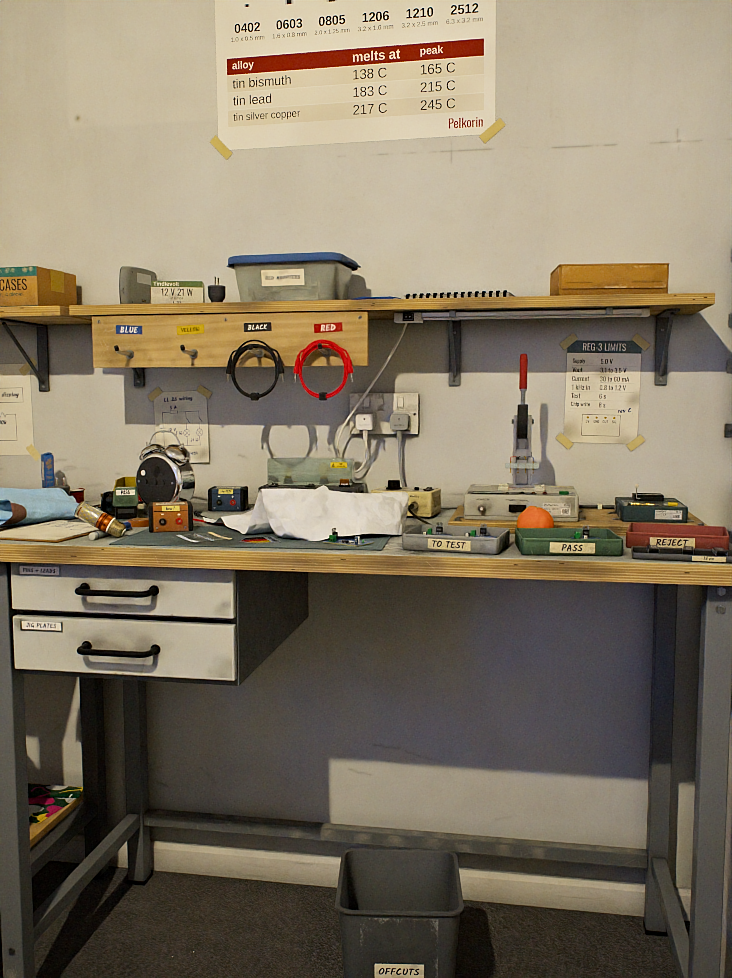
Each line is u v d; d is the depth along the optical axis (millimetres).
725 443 1860
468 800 2030
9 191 2077
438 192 1911
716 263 1830
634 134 1833
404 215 1928
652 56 1813
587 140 1849
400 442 1944
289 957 1832
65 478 2123
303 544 1456
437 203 1914
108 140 2025
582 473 1916
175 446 1781
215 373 2035
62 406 2107
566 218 1871
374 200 1936
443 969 1563
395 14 1890
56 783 2206
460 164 1898
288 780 2100
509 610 1972
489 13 1858
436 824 2048
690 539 1396
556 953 1844
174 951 1852
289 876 2110
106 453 2099
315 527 1497
